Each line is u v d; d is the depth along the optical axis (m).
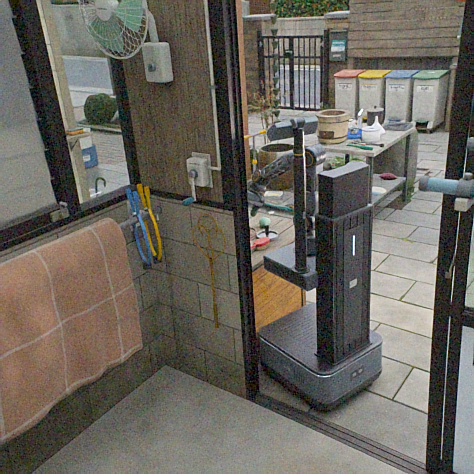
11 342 2.031
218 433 2.652
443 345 2.137
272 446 2.562
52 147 2.304
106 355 2.430
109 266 2.337
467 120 1.801
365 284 2.639
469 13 1.700
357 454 2.501
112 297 2.379
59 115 2.296
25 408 2.125
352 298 2.603
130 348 2.531
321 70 8.447
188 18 2.220
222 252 2.536
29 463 2.518
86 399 2.711
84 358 2.328
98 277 2.301
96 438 2.684
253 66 9.175
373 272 3.988
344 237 2.442
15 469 2.465
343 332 2.633
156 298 2.980
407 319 3.430
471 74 1.750
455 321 2.032
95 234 2.281
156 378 3.045
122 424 2.751
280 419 2.710
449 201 1.923
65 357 2.257
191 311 2.856
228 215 2.470
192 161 2.400
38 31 2.167
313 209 2.599
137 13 2.055
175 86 2.381
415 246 4.333
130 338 2.527
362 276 2.610
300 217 2.443
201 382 2.989
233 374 2.839
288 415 2.729
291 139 7.532
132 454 2.577
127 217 2.697
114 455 2.581
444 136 7.136
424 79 7.137
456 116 1.815
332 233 2.396
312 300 3.684
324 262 2.492
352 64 8.124
